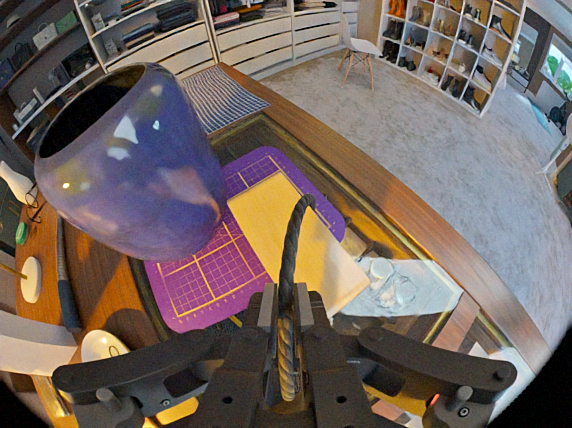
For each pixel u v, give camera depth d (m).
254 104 0.371
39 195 0.272
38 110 0.910
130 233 0.095
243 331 0.051
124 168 0.079
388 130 1.506
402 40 1.958
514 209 0.728
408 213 0.198
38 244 0.186
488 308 0.079
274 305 0.068
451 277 0.132
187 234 0.134
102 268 0.179
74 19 0.839
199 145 0.133
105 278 0.170
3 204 0.508
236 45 1.913
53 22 0.750
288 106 0.358
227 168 0.275
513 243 0.573
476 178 1.038
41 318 0.090
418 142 1.379
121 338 0.119
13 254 0.458
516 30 0.557
